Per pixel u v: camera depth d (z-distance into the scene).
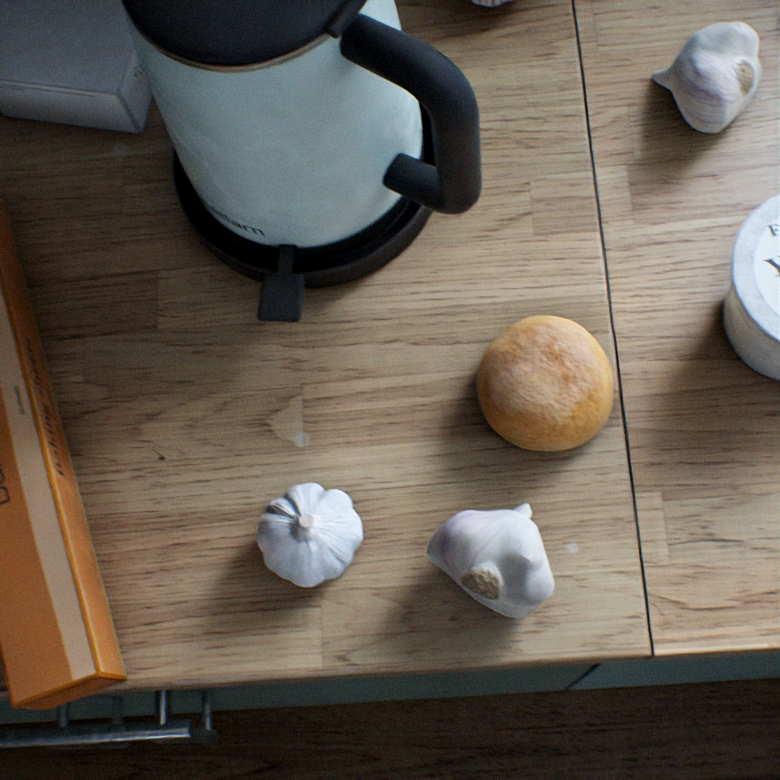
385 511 0.638
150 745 1.496
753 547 0.613
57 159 0.731
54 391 0.680
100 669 0.582
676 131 0.696
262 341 0.678
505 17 0.733
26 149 0.735
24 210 0.721
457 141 0.527
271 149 0.557
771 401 0.638
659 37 0.718
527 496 0.634
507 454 0.642
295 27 0.497
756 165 0.684
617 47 0.719
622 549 0.619
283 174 0.579
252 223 0.633
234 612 0.628
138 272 0.700
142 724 0.722
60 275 0.704
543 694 1.471
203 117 0.541
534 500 0.632
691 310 0.659
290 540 0.593
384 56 0.503
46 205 0.721
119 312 0.692
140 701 1.081
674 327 0.657
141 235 0.708
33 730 0.728
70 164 0.729
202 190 0.633
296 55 0.503
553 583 0.579
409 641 0.614
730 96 0.650
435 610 0.618
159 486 0.655
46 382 0.669
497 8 0.736
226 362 0.676
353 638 0.618
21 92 0.706
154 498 0.653
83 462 0.664
